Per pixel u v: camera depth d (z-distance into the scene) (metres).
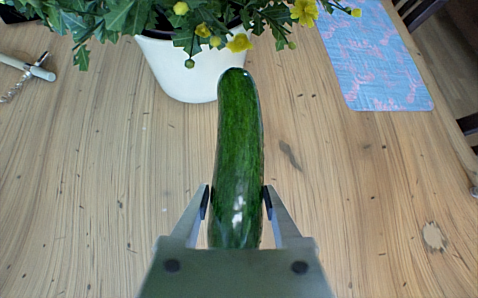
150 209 0.320
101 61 0.409
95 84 0.389
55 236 0.291
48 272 0.273
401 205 0.338
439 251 0.313
